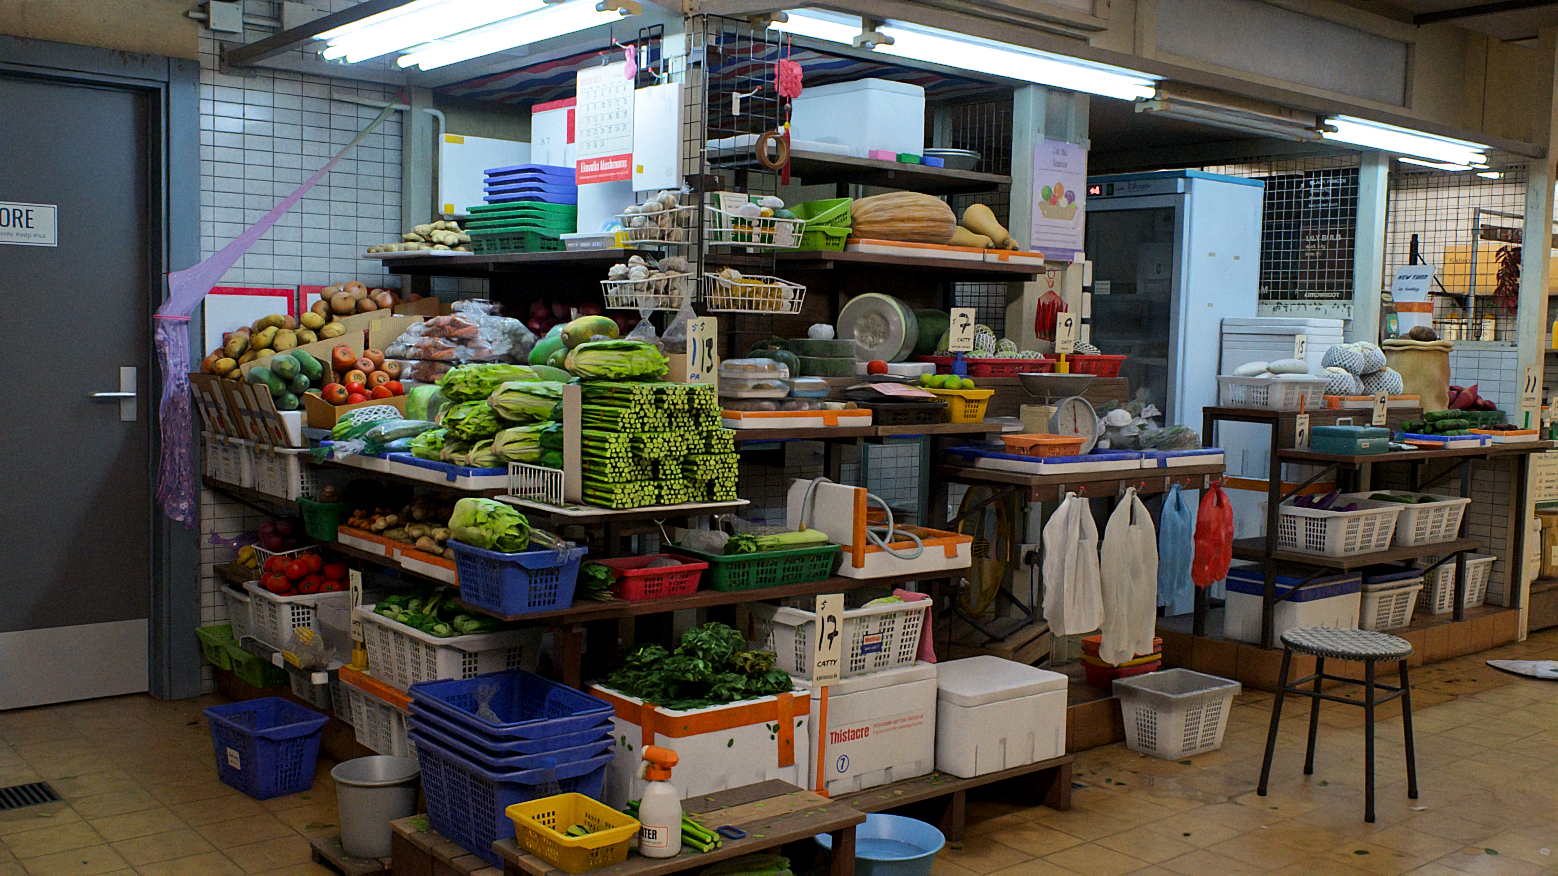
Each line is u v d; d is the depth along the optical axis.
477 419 3.523
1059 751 4.028
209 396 4.719
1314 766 4.539
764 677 3.442
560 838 2.708
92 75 4.667
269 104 5.039
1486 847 3.844
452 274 5.326
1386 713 5.217
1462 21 6.318
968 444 4.540
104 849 3.564
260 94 5.017
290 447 4.350
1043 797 4.088
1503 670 5.967
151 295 4.923
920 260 4.466
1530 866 3.712
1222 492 4.663
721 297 3.897
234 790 4.032
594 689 3.459
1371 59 6.144
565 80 4.964
